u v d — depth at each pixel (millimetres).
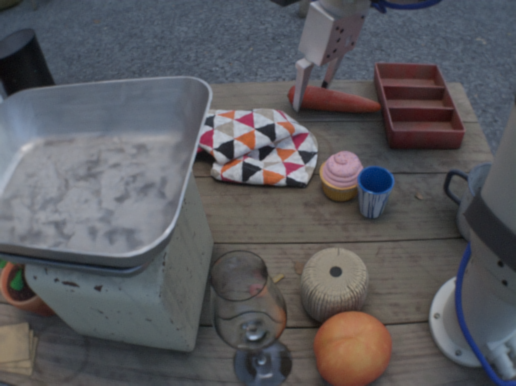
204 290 520
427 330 470
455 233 555
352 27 584
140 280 374
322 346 414
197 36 2531
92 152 403
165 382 453
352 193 599
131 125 409
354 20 572
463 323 388
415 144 655
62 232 341
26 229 345
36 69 669
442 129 686
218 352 476
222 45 2428
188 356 474
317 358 421
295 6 2708
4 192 379
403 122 703
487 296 358
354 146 678
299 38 2417
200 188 645
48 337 493
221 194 634
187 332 447
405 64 756
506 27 2479
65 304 411
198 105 381
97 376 458
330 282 447
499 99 1964
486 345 406
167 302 386
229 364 466
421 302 495
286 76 2168
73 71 2434
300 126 680
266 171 627
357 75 2138
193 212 472
